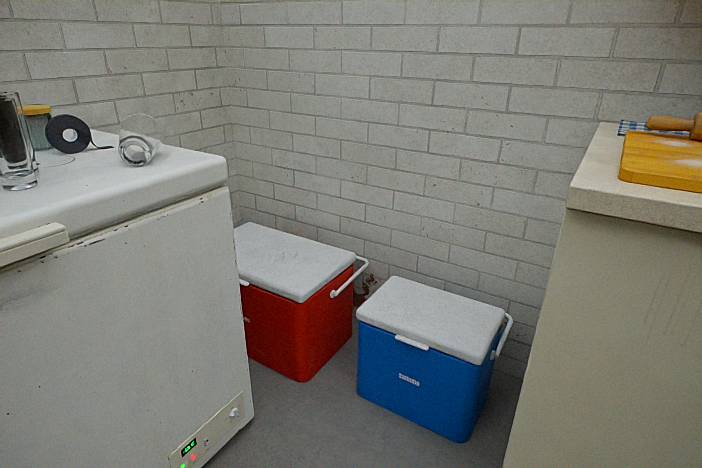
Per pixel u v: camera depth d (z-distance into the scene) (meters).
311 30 1.473
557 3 1.079
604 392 0.751
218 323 1.077
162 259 0.887
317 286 1.393
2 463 0.710
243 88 1.727
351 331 1.705
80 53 1.268
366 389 1.405
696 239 0.601
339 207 1.681
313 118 1.597
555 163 1.211
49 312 0.717
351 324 1.688
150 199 0.826
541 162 1.230
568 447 0.828
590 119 1.129
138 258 0.838
